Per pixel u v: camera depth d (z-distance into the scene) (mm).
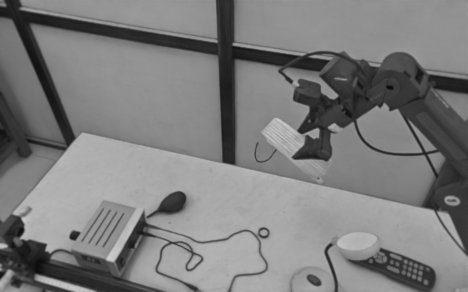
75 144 1367
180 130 2175
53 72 2166
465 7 1365
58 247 1092
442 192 760
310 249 1076
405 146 1806
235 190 1219
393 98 701
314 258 1058
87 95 2209
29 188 2378
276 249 1077
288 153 856
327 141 782
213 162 1301
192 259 1059
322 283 963
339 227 1124
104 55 1976
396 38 1495
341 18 1503
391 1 1415
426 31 1449
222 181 1244
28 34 1999
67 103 2304
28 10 1902
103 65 2023
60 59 2085
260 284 1009
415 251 1072
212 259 1058
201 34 1728
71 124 2425
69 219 1154
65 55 2055
